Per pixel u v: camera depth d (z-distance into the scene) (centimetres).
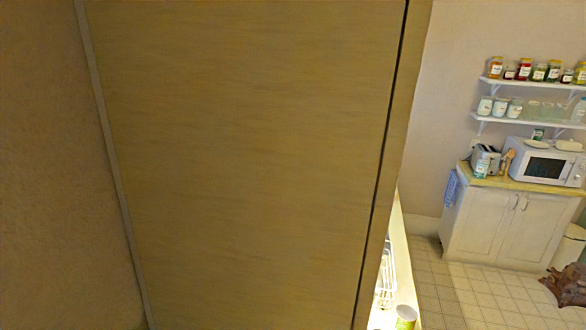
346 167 29.8
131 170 35.6
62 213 30.9
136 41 29.2
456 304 241.4
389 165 29.0
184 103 30.7
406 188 304.8
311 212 32.7
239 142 31.2
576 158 225.5
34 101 26.8
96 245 35.7
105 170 35.7
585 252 266.3
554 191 233.3
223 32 27.1
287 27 25.8
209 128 31.3
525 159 233.2
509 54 241.4
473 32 240.7
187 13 27.1
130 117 32.7
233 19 26.5
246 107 29.5
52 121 28.7
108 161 36.0
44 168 28.5
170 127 32.2
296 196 32.3
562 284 246.1
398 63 25.4
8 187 25.6
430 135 279.4
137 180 36.1
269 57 27.2
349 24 24.8
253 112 29.6
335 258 34.5
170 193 35.8
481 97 258.0
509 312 235.9
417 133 281.1
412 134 282.5
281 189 32.3
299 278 36.8
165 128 32.4
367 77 26.1
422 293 250.5
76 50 30.2
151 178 35.5
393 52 24.9
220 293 40.9
